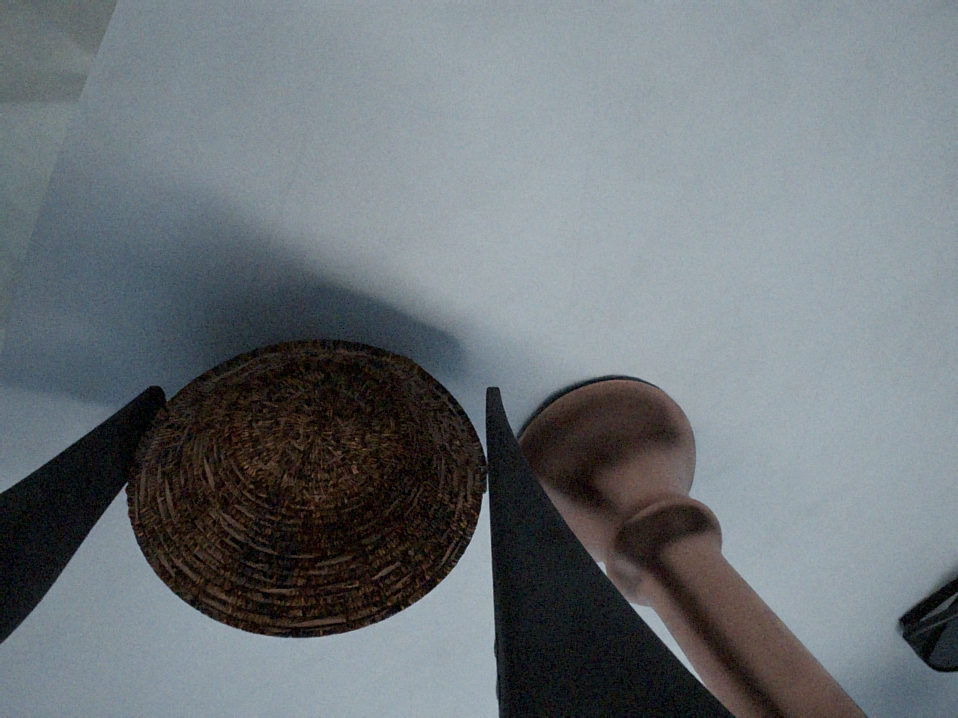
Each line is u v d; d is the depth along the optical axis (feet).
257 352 0.436
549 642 0.262
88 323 0.522
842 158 0.670
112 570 0.615
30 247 0.482
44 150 0.457
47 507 0.351
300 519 0.626
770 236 0.681
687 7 0.561
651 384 0.712
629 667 0.249
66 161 0.467
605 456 0.634
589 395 0.662
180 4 0.449
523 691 0.240
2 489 0.549
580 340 0.665
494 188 0.578
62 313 0.512
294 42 0.488
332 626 0.554
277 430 0.601
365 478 0.649
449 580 0.739
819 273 0.719
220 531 0.552
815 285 0.724
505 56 0.537
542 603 0.285
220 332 0.559
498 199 0.583
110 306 0.523
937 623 1.040
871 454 0.869
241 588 0.540
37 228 0.479
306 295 0.568
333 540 0.615
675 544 0.544
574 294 0.642
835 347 0.770
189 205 0.512
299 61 0.495
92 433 0.432
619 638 0.265
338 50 0.500
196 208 0.515
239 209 0.525
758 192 0.656
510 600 0.289
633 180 0.613
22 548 0.322
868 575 0.992
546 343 0.655
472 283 0.607
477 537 0.726
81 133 0.463
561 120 0.571
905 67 0.648
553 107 0.565
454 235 0.584
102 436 0.431
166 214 0.510
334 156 0.530
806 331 0.746
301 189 0.533
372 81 0.516
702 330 0.703
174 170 0.499
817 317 0.743
